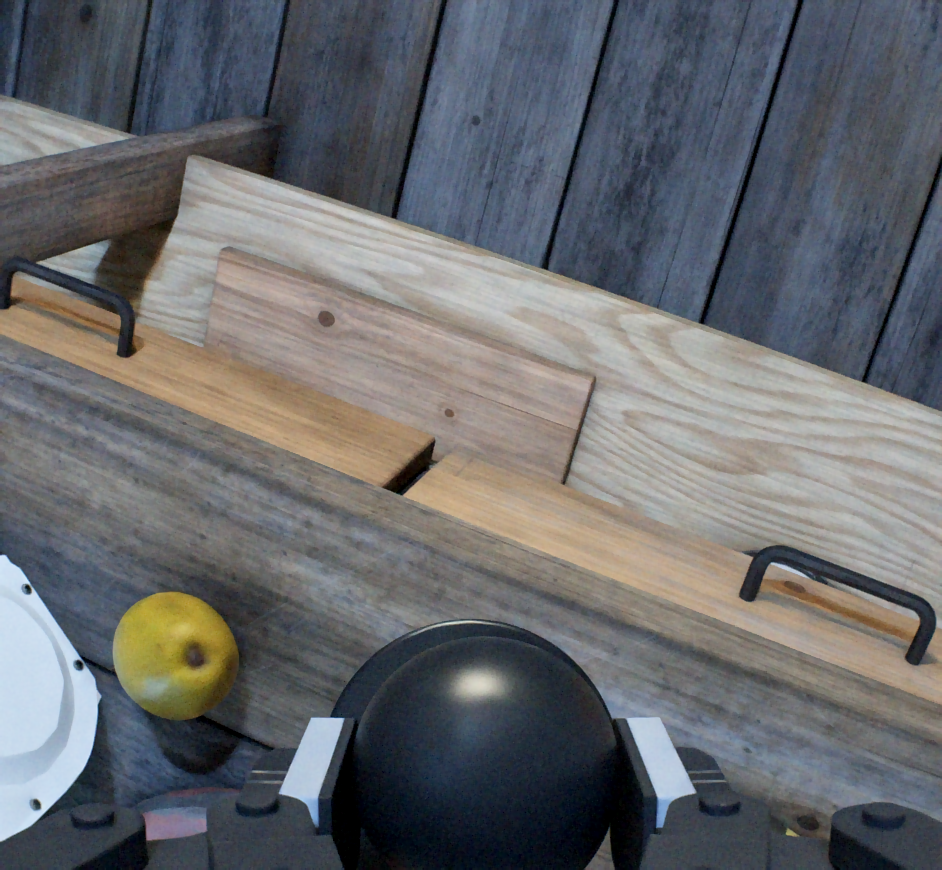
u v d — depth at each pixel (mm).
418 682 165
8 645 641
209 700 606
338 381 1318
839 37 1260
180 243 1354
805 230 1337
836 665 575
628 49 1340
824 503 1199
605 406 1246
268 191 1298
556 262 1445
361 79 1455
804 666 567
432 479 706
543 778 158
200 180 1321
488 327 1262
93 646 684
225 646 603
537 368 1237
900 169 1281
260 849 119
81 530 660
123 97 1570
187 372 756
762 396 1188
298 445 704
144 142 1270
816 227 1331
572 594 578
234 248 1329
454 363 1266
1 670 630
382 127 1465
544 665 167
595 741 163
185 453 620
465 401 1275
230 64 1505
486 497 702
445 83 1422
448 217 1473
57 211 1128
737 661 558
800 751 556
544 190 1423
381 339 1285
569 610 574
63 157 1154
